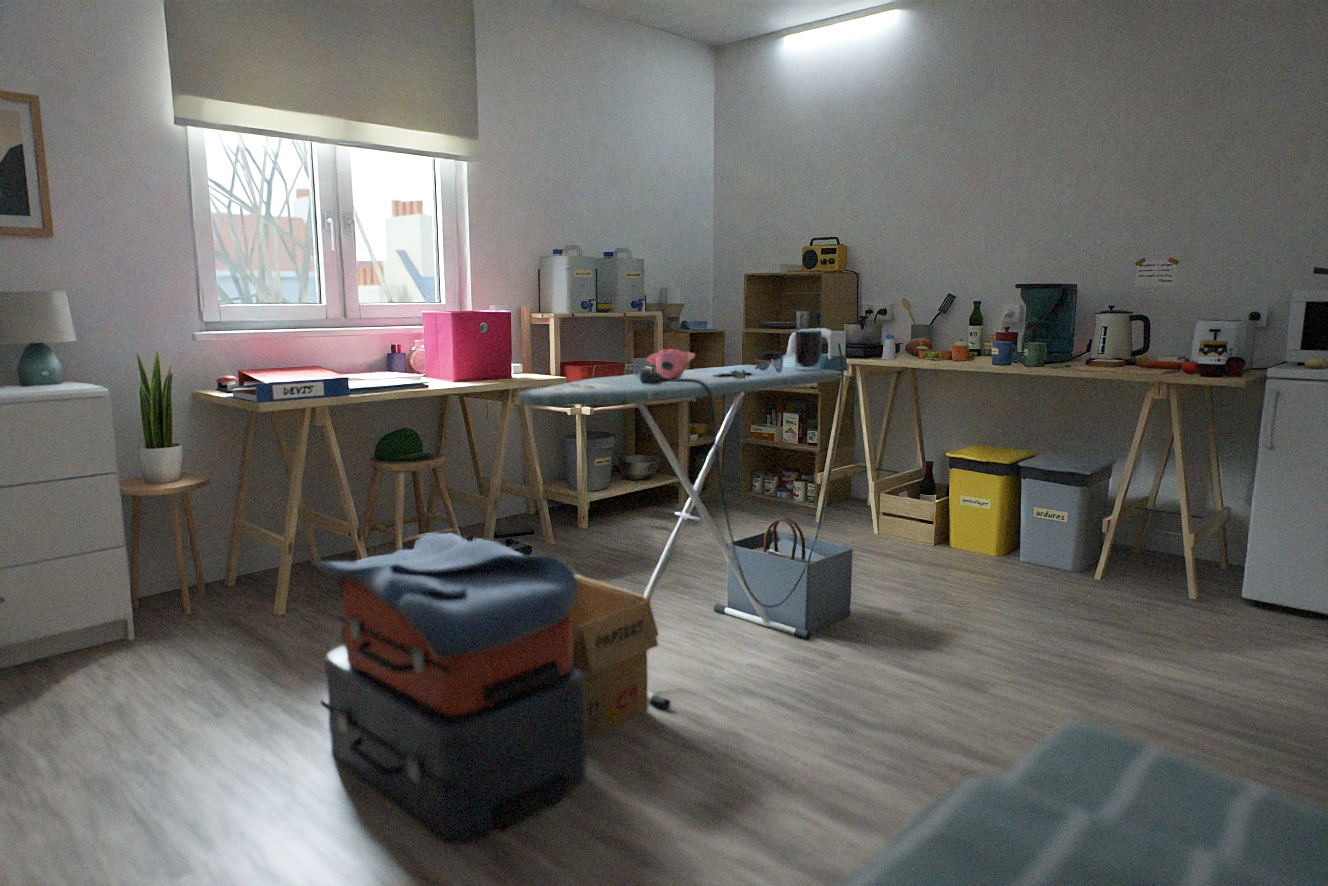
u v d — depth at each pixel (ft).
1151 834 3.179
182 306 10.562
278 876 5.473
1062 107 12.614
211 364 10.873
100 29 9.652
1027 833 3.181
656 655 8.836
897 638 9.267
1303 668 8.509
